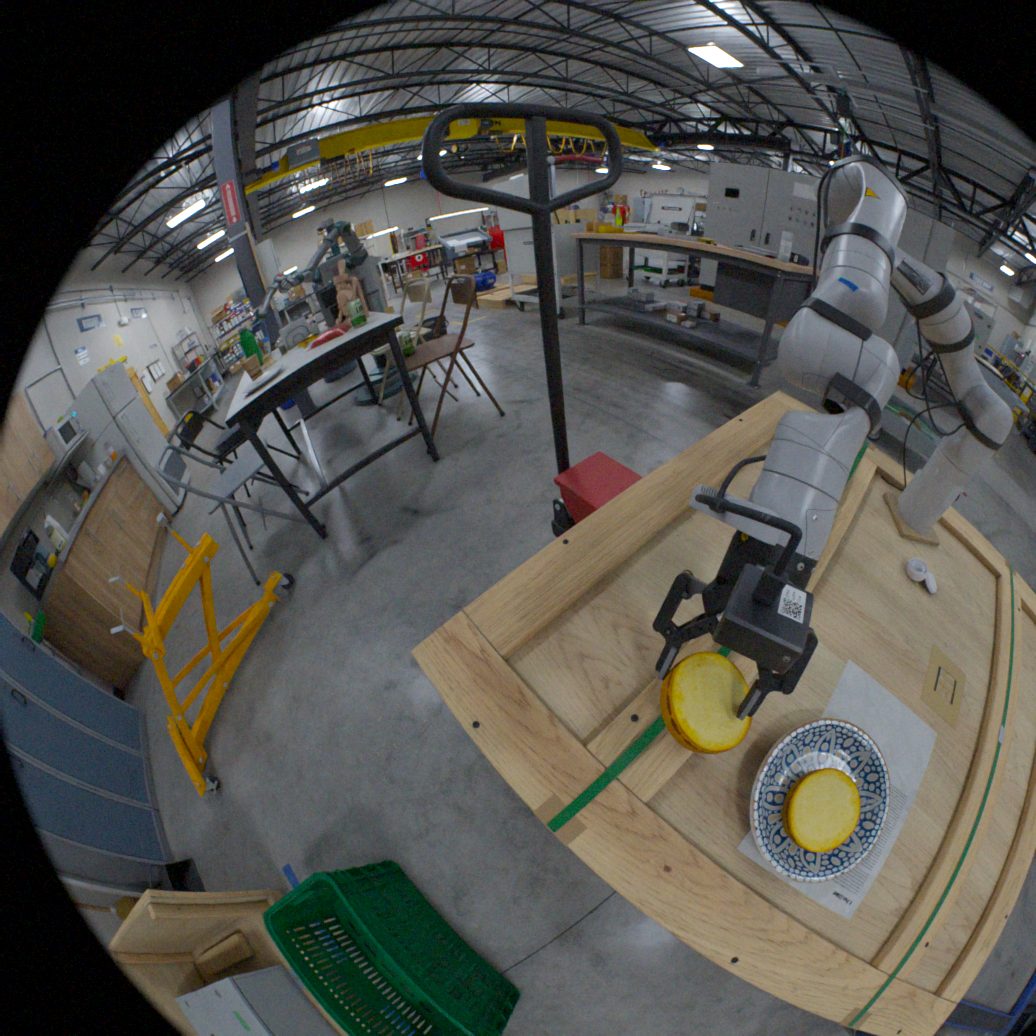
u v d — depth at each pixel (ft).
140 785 1.413
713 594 0.953
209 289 10.721
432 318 8.536
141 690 2.533
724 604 0.944
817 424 0.689
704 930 0.765
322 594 3.763
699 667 1.065
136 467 3.379
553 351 1.969
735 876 0.914
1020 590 1.444
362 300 3.215
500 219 6.941
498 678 1.287
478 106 0.475
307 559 4.089
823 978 0.547
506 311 10.165
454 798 2.610
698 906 0.821
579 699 1.307
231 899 0.975
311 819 2.283
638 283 12.949
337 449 5.616
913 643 1.370
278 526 4.515
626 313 7.559
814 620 1.468
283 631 3.450
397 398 6.573
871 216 0.464
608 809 1.031
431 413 5.998
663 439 5.270
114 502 2.444
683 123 10.349
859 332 0.575
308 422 6.576
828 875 0.794
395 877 2.032
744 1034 1.131
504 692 1.258
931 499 1.538
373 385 6.506
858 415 0.637
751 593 0.534
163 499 4.642
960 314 0.677
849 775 1.059
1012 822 0.690
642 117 10.244
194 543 4.490
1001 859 0.594
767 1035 1.062
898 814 0.937
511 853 2.367
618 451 5.085
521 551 4.074
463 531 4.263
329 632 3.472
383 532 4.303
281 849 2.000
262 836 2.016
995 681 1.135
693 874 0.890
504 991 1.491
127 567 2.755
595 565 1.566
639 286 12.469
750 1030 1.153
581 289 7.731
